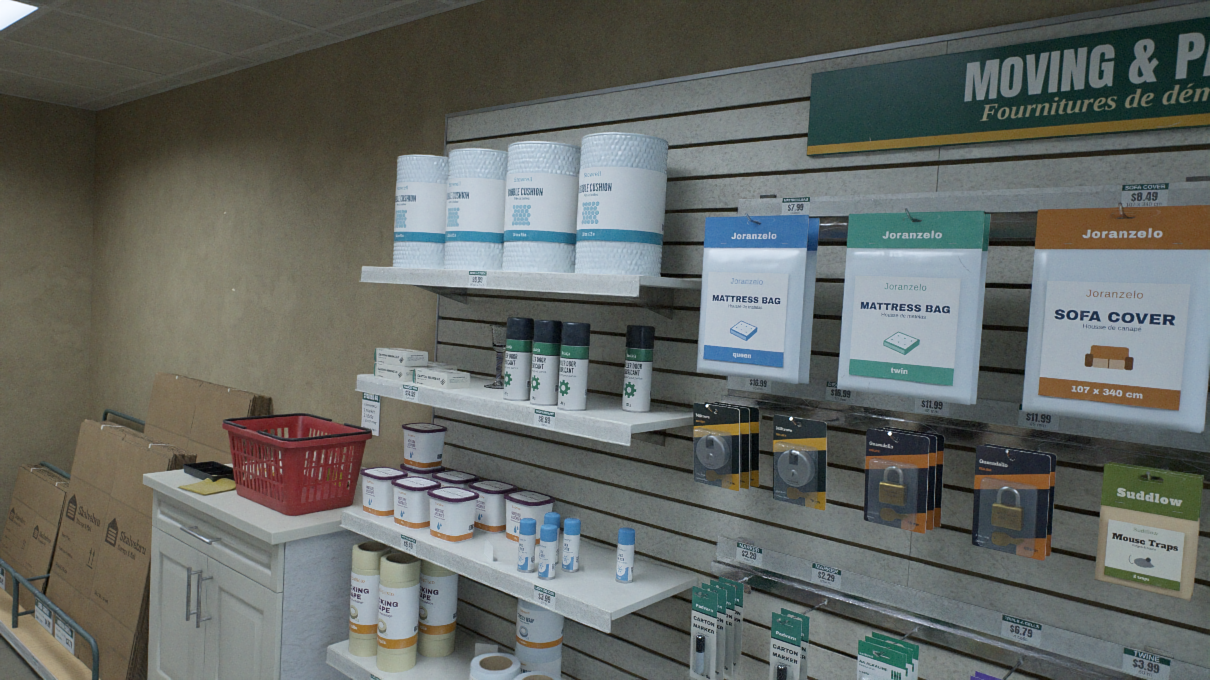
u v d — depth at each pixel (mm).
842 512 1678
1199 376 1141
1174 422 1154
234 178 3416
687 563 1925
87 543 3279
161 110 3888
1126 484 1204
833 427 1704
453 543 2055
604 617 1677
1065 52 1405
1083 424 1393
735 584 1753
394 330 2698
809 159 1725
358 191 2832
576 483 2152
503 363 2332
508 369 1935
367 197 2797
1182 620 1310
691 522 1918
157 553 2796
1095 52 1376
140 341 4051
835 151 1674
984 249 1363
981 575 1517
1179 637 1312
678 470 1957
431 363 2342
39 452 4354
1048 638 1428
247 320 3345
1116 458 1356
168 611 2741
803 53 1754
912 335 1395
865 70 1633
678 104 1941
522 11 2309
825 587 1698
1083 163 1399
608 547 2081
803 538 1734
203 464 2903
